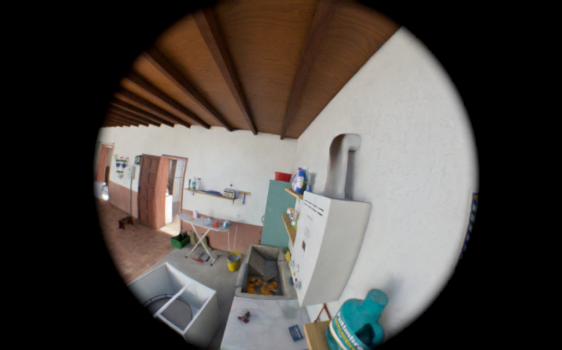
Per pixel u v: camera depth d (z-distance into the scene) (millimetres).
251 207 2303
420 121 209
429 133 185
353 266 384
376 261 295
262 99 1110
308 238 479
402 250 219
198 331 347
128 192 1727
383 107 360
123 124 1471
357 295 299
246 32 350
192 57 461
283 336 360
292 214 1225
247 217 2286
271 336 352
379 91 370
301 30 331
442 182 150
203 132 2167
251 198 2308
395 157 314
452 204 118
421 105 195
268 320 469
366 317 131
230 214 2234
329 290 367
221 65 523
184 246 1792
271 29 338
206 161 2177
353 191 535
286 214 1559
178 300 538
